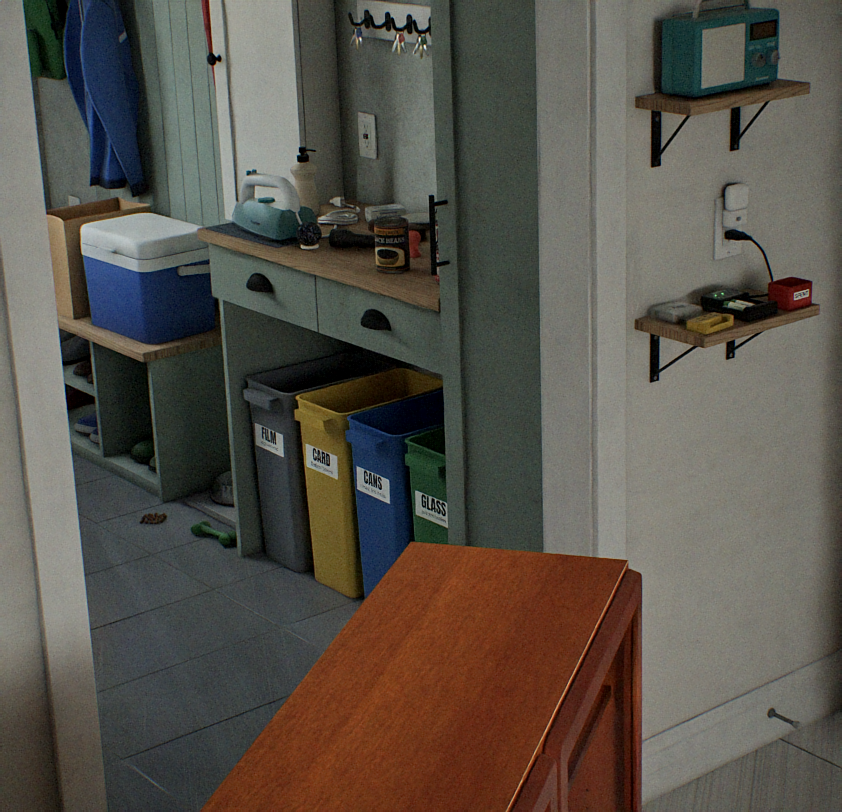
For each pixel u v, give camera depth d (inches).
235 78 190.40
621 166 121.86
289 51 180.94
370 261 161.56
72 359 221.71
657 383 130.02
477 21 137.42
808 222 136.34
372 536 170.66
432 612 97.58
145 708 157.03
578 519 129.91
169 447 202.26
